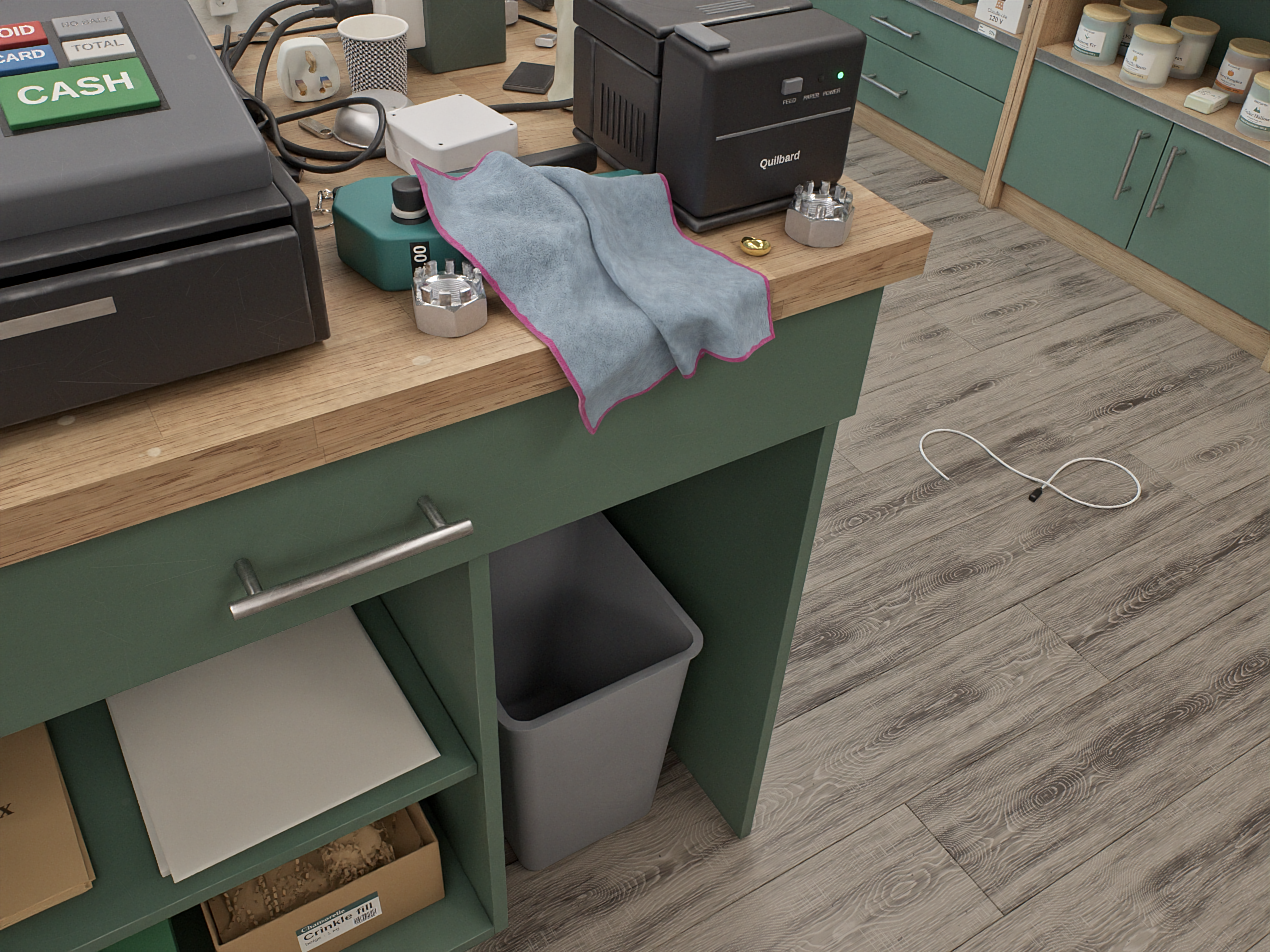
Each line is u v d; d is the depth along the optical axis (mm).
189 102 647
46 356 603
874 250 845
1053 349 2416
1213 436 2206
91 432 639
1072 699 1689
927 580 1867
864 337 939
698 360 844
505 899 1231
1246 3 2482
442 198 761
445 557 824
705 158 801
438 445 754
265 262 639
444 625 1003
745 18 829
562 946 1362
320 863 1239
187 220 621
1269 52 2364
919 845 1490
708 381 865
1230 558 1941
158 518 669
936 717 1652
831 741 1610
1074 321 2507
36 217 597
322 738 1066
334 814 1014
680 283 780
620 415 834
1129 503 2034
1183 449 2170
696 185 817
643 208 826
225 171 637
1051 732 1641
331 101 1003
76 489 604
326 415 664
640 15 814
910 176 3030
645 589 1353
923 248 875
